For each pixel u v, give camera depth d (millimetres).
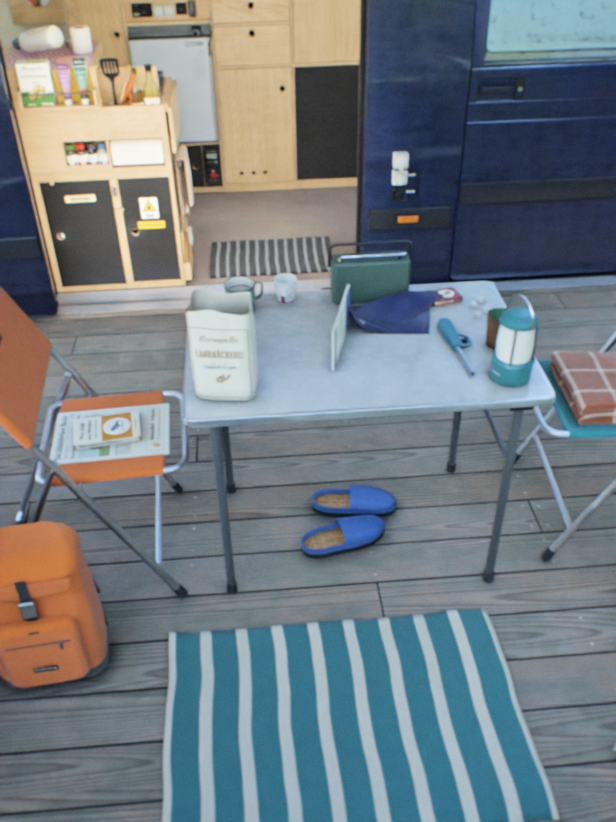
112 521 2118
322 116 4575
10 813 1847
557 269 3829
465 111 3337
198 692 2081
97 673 2110
